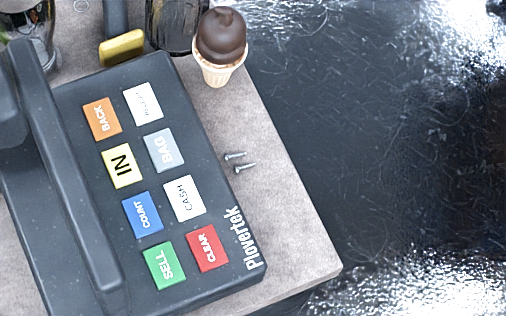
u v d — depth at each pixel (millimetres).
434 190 2045
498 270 1986
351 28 2188
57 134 809
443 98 2139
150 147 970
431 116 2117
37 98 821
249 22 2166
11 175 947
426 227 2009
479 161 2085
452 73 2168
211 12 946
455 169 2071
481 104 2144
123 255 926
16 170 949
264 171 1031
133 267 922
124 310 854
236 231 948
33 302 947
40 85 826
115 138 975
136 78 1004
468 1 2256
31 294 950
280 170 1033
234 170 1022
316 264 995
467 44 2205
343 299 1928
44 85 830
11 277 955
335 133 2075
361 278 1950
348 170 2043
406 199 2030
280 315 1131
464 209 2035
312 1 2206
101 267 767
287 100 2095
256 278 939
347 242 1978
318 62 2142
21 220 929
